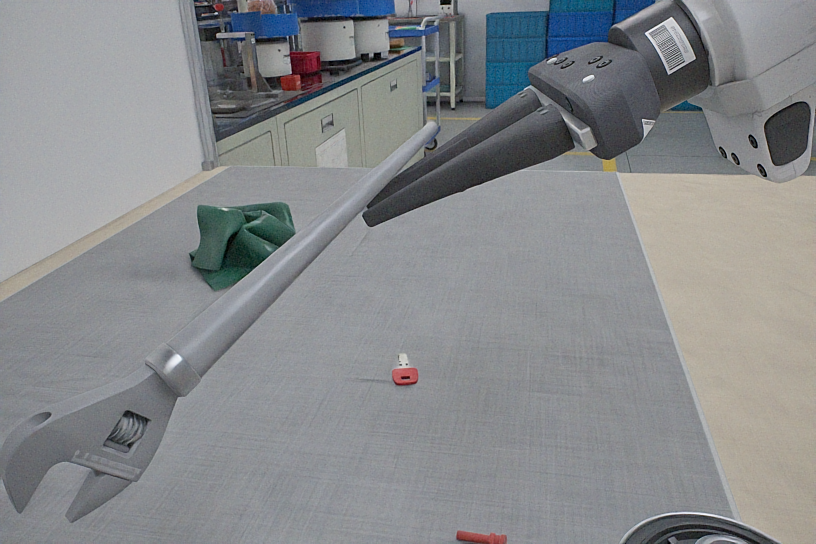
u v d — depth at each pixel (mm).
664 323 675
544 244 887
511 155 330
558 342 647
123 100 1061
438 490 465
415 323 694
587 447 501
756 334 650
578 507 445
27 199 872
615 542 416
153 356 291
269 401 572
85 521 449
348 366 620
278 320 711
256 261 831
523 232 932
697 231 915
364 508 451
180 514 452
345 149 2412
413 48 3340
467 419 539
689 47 319
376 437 521
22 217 865
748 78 314
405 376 595
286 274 324
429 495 460
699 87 334
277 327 697
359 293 766
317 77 2406
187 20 1222
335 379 600
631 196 1070
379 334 675
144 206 1114
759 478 466
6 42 826
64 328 712
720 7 305
